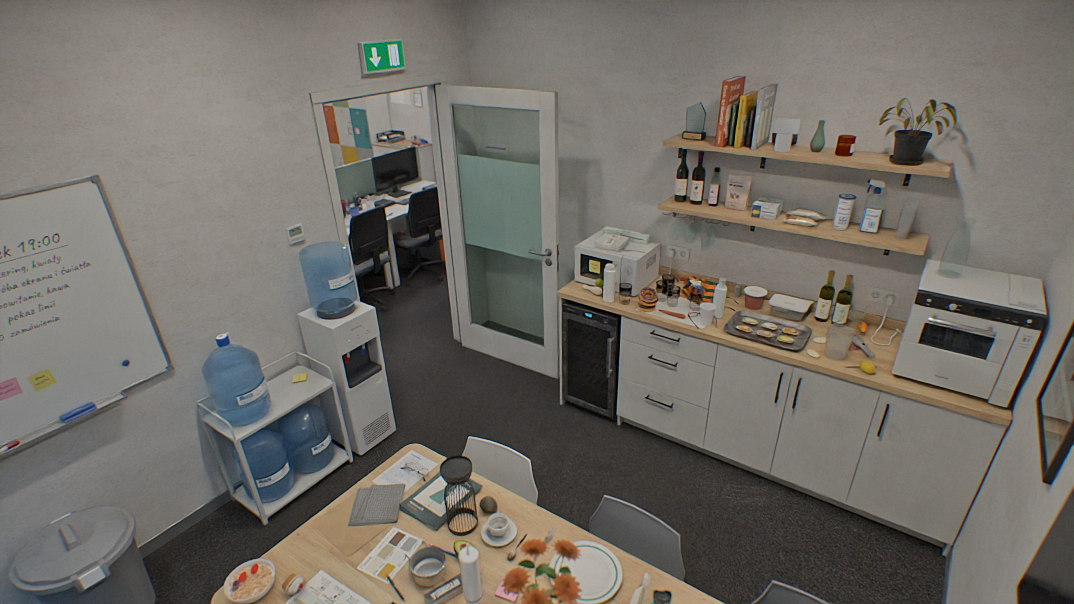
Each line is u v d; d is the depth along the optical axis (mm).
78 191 2420
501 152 3823
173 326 2891
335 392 3398
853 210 3052
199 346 3026
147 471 2970
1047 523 1702
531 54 3788
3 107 2174
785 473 3271
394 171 6113
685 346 3316
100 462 2774
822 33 2815
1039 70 2426
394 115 8715
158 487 3039
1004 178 2636
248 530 3206
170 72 2596
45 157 2313
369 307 3456
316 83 3187
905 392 2688
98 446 2748
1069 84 2391
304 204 3317
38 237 2350
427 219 5685
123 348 2717
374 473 2535
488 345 4673
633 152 3649
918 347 2638
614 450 3695
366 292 5545
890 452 2866
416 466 2566
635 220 3838
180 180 2745
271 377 3431
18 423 2455
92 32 2334
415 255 6596
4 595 2586
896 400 2746
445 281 6014
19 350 2394
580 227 4121
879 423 2839
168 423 2995
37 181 2312
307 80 3140
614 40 3429
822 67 2873
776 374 3055
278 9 2916
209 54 2708
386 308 5441
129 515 2682
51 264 2408
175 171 2717
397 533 2242
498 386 4345
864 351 2952
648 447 3712
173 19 2553
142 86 2522
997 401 2539
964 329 2447
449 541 2204
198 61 2677
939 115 2681
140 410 2864
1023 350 2406
